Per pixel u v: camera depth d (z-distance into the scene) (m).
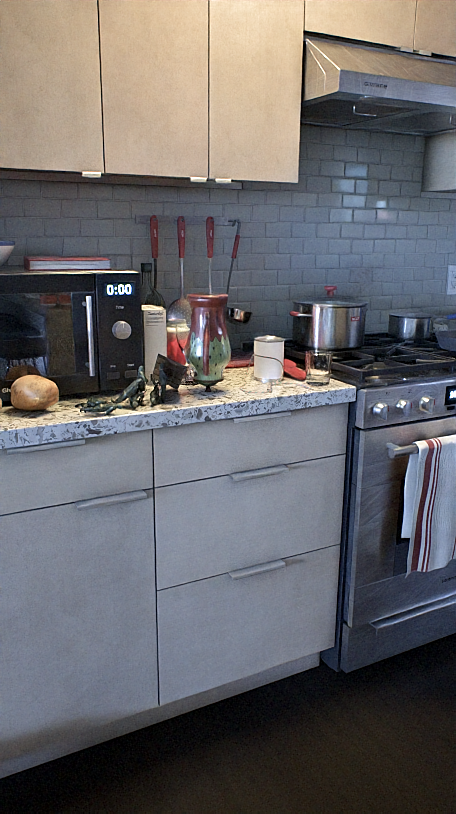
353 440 1.769
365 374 1.744
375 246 2.411
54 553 1.453
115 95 1.550
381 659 1.981
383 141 2.318
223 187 2.086
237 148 1.725
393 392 1.736
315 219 2.263
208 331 1.542
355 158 2.280
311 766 1.649
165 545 1.584
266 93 1.726
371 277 2.436
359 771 1.635
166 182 1.995
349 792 1.574
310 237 2.271
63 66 1.482
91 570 1.506
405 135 2.356
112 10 1.502
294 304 2.085
